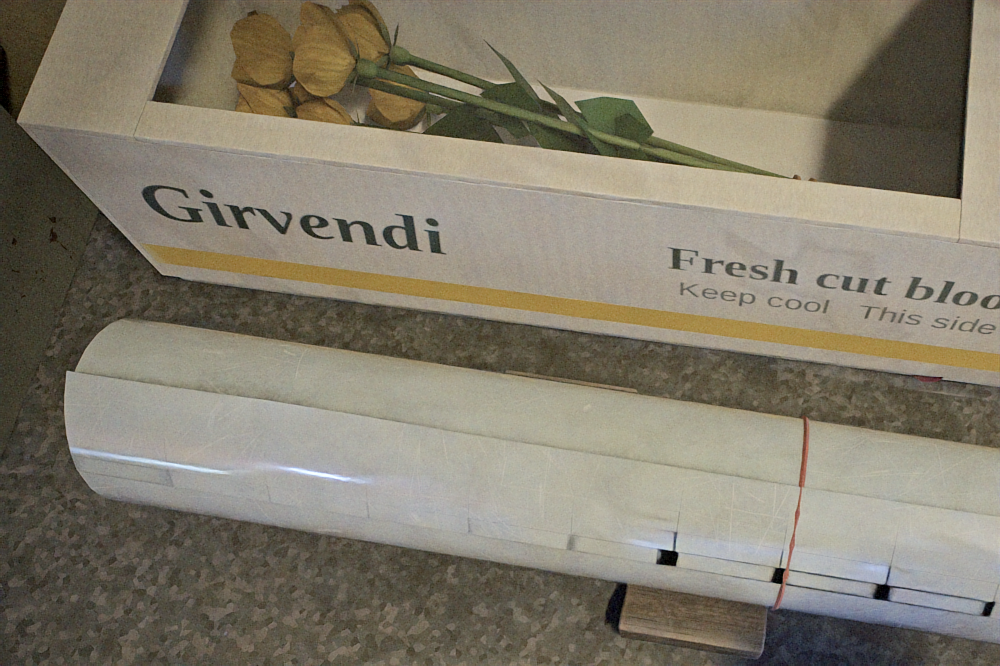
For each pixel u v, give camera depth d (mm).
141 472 343
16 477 408
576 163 324
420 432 326
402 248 373
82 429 337
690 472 323
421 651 384
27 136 602
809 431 337
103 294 434
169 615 389
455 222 350
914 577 323
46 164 622
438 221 351
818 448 330
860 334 384
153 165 344
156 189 358
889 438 339
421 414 332
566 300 393
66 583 393
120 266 438
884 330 378
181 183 352
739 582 336
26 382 634
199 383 336
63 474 408
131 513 402
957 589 323
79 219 660
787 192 320
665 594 378
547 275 376
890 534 319
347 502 337
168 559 396
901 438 340
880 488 322
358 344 425
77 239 661
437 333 427
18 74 585
